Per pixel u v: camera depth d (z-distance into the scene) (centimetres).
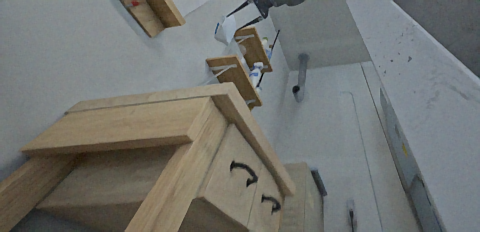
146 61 68.5
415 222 115.9
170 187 30.0
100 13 57.1
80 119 43.0
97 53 54.8
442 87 5.8
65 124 42.4
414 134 5.6
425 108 5.8
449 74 5.9
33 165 37.9
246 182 48.4
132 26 65.7
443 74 6.0
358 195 132.2
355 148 160.2
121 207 36.7
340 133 174.1
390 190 131.5
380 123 175.8
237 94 46.2
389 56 8.4
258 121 147.9
